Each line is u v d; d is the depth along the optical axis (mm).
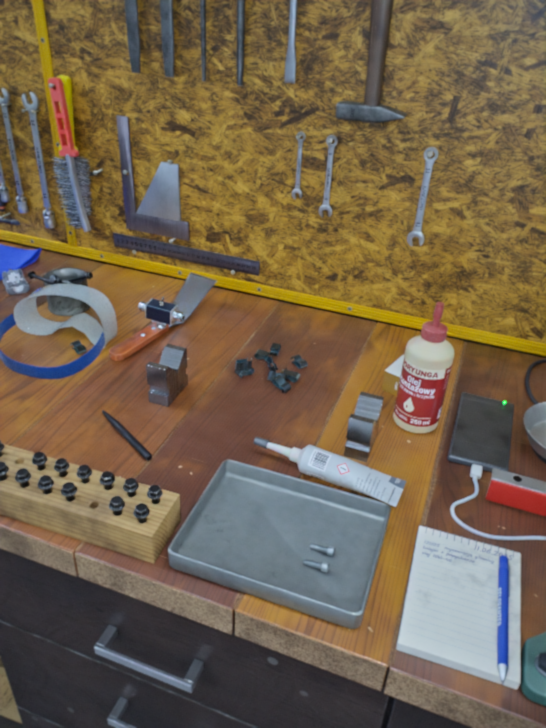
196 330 1034
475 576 631
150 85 1019
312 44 901
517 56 820
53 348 970
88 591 744
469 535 691
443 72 859
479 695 541
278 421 843
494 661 556
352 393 905
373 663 563
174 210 1115
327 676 656
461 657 558
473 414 858
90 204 1179
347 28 874
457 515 715
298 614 599
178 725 836
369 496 733
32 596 800
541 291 962
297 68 924
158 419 836
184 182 1086
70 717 950
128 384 899
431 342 771
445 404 892
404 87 886
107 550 652
